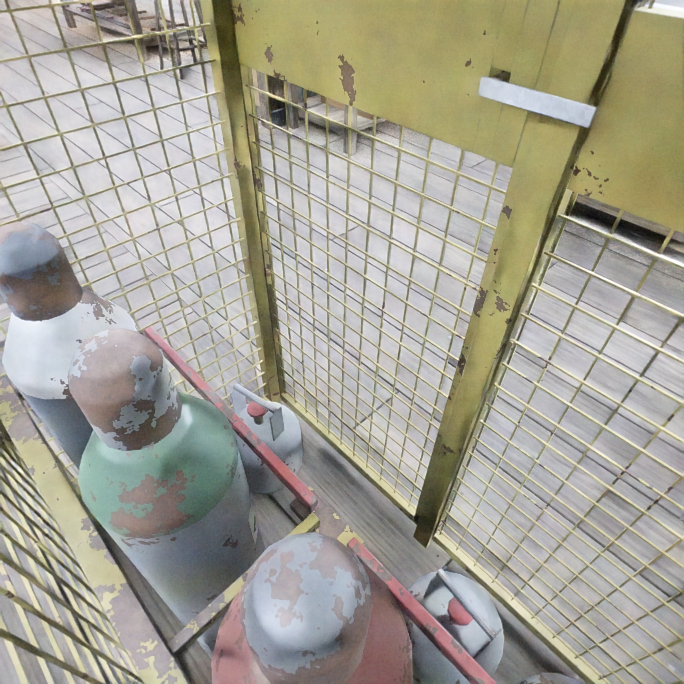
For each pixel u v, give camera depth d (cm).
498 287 61.2
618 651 103.1
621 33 40.2
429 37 53.0
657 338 173.1
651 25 38.5
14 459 77.4
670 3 201.6
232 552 62.0
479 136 54.5
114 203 236.5
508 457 136.9
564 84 43.9
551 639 99.3
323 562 29.2
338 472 132.7
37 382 60.9
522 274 57.5
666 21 37.8
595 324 177.8
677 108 40.0
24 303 56.8
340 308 182.3
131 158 273.0
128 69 391.6
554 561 116.4
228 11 74.4
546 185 49.9
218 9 73.2
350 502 126.5
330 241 215.0
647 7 39.5
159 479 47.5
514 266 57.8
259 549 73.8
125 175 257.9
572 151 46.6
